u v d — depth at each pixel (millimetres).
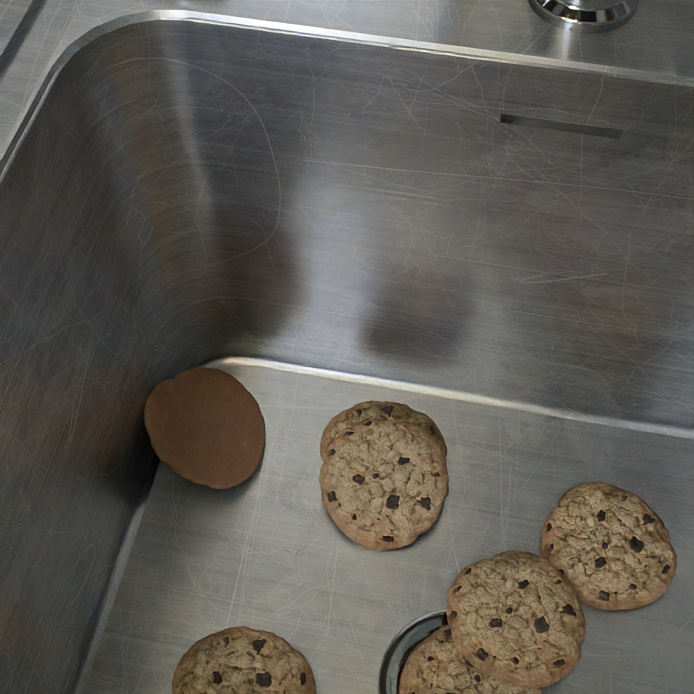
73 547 523
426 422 640
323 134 494
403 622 575
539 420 651
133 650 565
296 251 574
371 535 592
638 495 621
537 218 513
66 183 454
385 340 630
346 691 553
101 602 576
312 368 671
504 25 446
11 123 409
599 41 440
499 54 437
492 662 541
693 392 612
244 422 633
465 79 449
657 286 538
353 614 577
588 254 528
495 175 494
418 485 598
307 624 574
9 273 411
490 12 451
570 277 546
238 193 542
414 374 656
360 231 549
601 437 644
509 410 656
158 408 605
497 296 572
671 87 431
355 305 606
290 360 671
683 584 589
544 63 435
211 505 616
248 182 533
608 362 603
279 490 622
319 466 631
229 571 592
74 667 549
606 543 590
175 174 531
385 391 663
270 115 490
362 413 644
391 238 548
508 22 447
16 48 435
